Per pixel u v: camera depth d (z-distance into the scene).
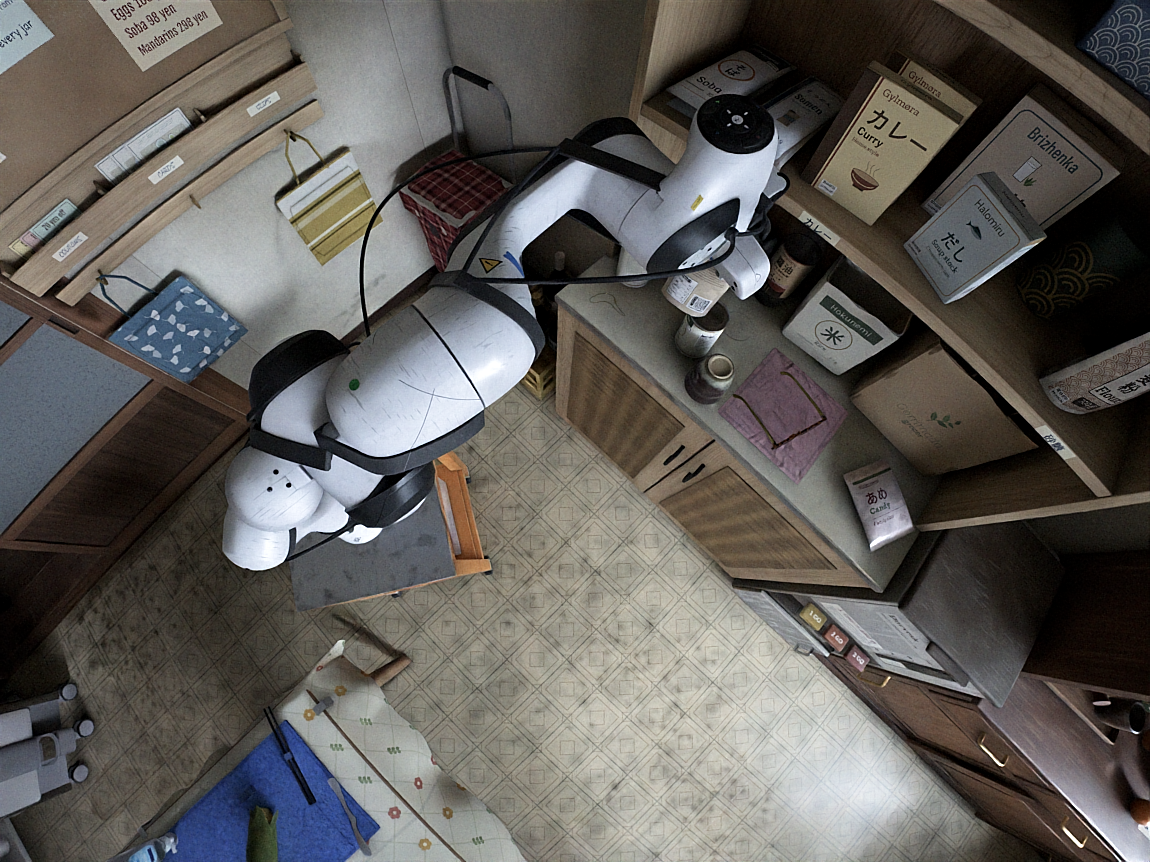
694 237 0.371
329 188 1.143
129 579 1.468
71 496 1.165
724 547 1.270
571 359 1.111
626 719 1.386
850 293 0.770
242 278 1.181
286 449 0.368
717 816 1.281
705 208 0.361
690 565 1.546
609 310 0.875
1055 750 0.654
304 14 0.781
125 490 1.347
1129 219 0.343
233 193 0.979
